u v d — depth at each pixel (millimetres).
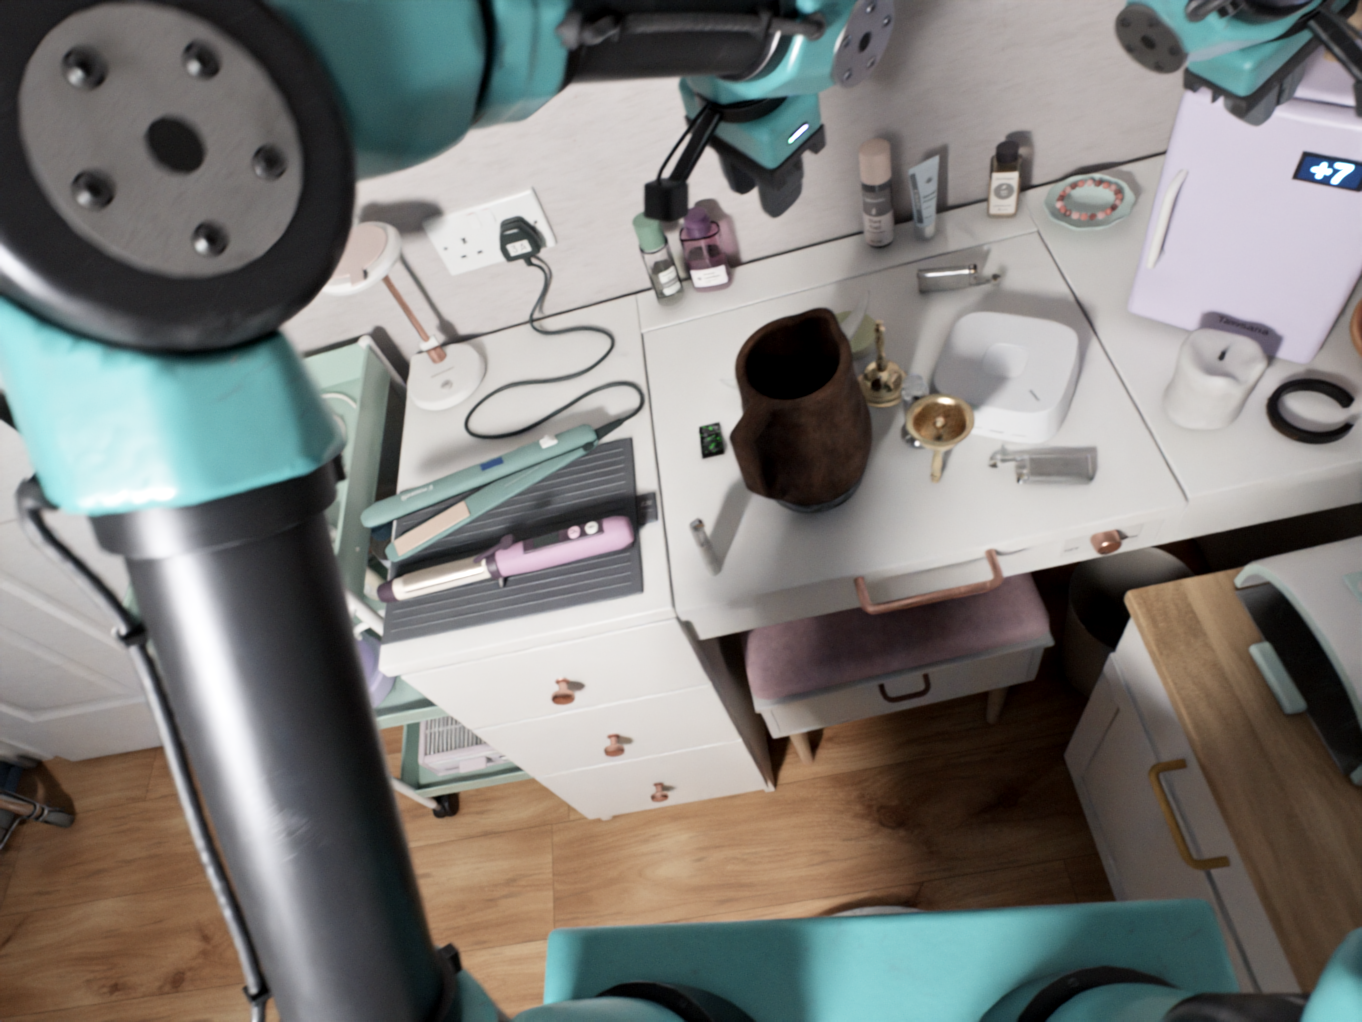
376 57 264
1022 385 839
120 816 1806
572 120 935
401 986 346
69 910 1715
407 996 350
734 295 1073
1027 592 1089
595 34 317
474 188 993
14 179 200
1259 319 797
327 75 249
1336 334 826
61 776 1905
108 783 1861
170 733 301
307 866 309
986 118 979
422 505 918
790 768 1498
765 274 1080
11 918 1740
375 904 330
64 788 1885
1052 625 1512
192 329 234
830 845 1412
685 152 564
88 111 207
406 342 1179
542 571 913
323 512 302
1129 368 866
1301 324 773
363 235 913
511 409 1066
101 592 278
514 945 1455
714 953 613
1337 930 673
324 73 247
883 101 950
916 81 934
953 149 1009
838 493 835
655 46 368
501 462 942
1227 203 732
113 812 1816
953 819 1384
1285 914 688
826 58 440
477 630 900
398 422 1311
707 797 1407
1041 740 1413
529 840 1549
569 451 964
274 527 271
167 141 220
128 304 221
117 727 1764
